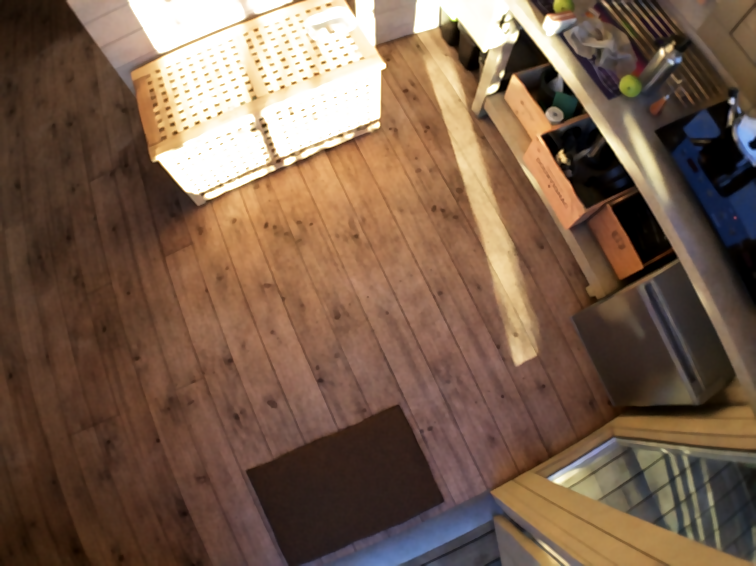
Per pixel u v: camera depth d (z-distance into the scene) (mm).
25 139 2179
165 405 1814
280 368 1868
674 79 1215
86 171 2115
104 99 2241
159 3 1505
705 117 1120
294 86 1660
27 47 2384
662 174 1135
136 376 1843
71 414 1785
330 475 1747
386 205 2069
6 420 1761
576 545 961
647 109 1194
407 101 2226
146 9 1499
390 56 2307
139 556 1627
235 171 1955
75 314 1912
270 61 1697
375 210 2062
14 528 1619
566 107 1836
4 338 1869
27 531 1621
